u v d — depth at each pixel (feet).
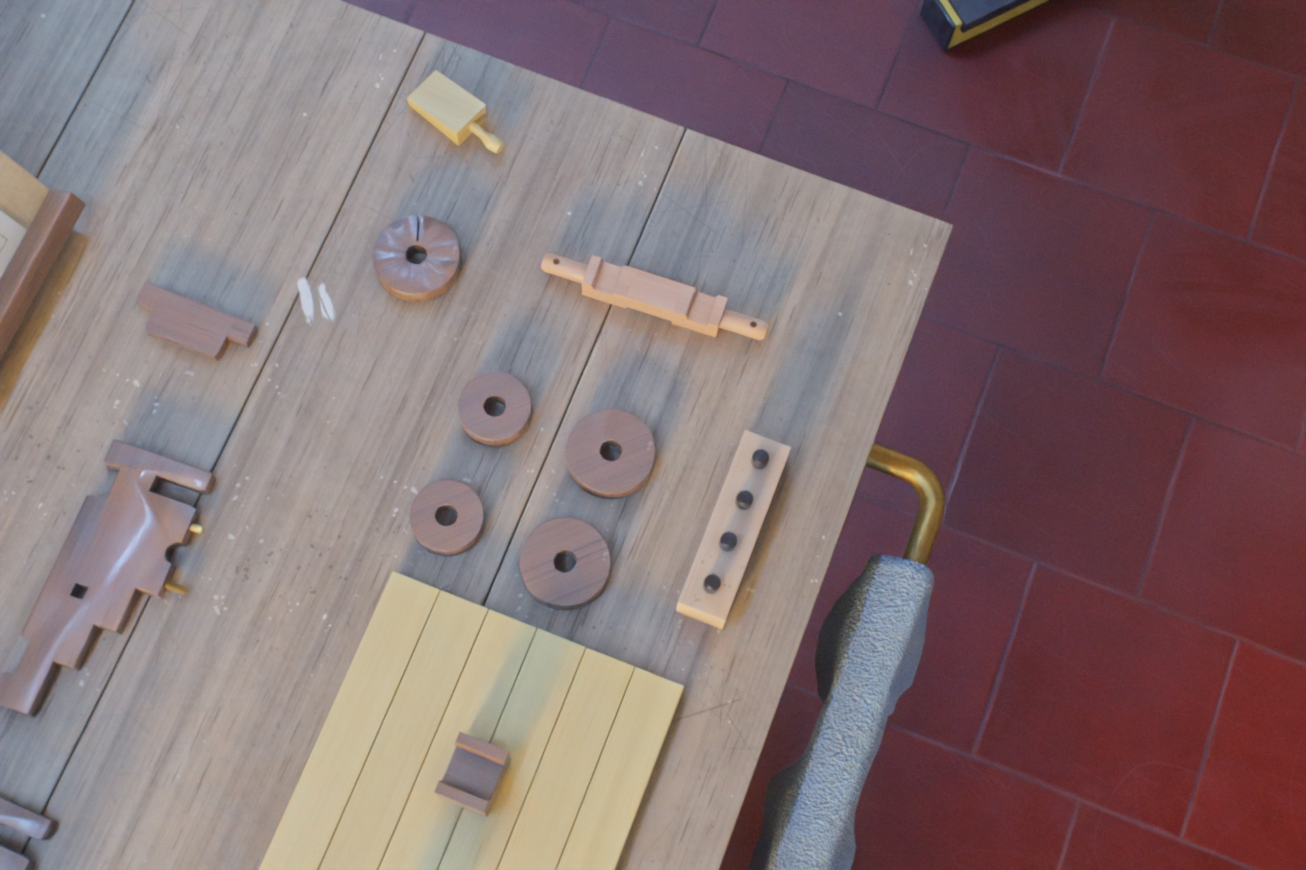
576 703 2.663
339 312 2.886
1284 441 5.642
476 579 2.757
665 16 6.047
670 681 2.677
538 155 2.983
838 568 5.473
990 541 5.513
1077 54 6.046
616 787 2.627
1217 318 5.764
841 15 6.067
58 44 3.019
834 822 2.843
